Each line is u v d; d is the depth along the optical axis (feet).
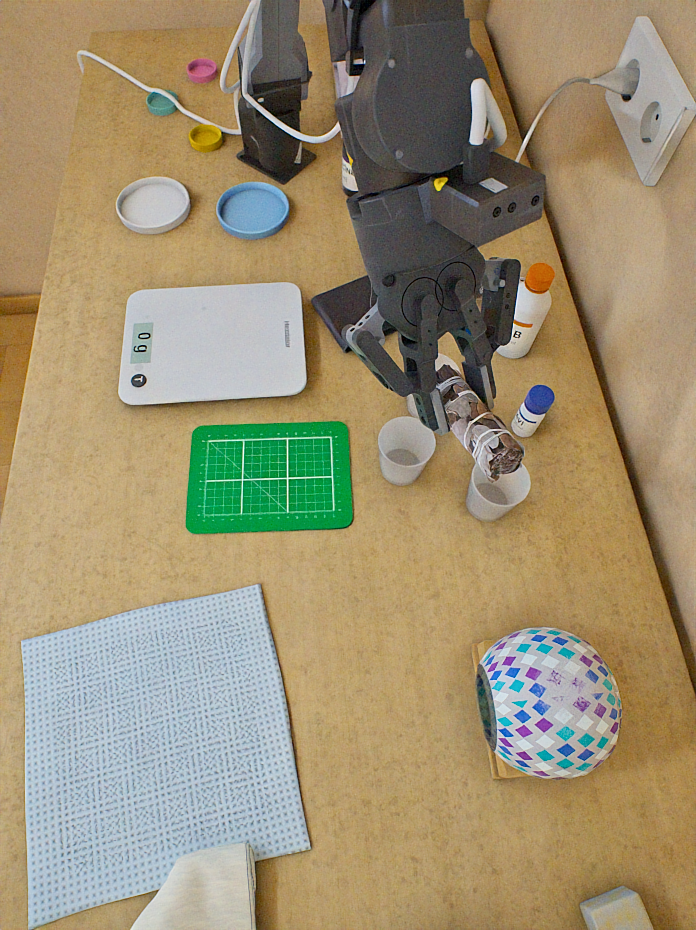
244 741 1.769
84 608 1.933
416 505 2.113
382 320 1.260
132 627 1.902
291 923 1.584
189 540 2.040
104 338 2.396
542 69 2.830
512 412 2.286
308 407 2.277
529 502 2.127
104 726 1.777
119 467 2.152
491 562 2.028
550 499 2.133
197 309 2.395
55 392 2.283
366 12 0.915
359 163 1.115
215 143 2.868
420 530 2.073
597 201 2.401
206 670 1.853
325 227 2.685
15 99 3.776
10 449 4.933
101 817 1.675
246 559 2.015
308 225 2.688
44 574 1.978
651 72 1.906
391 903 1.608
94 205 2.717
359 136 1.001
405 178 1.094
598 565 2.031
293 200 2.755
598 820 1.703
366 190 1.141
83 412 2.247
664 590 2.116
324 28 3.358
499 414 2.281
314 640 1.905
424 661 1.884
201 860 1.583
